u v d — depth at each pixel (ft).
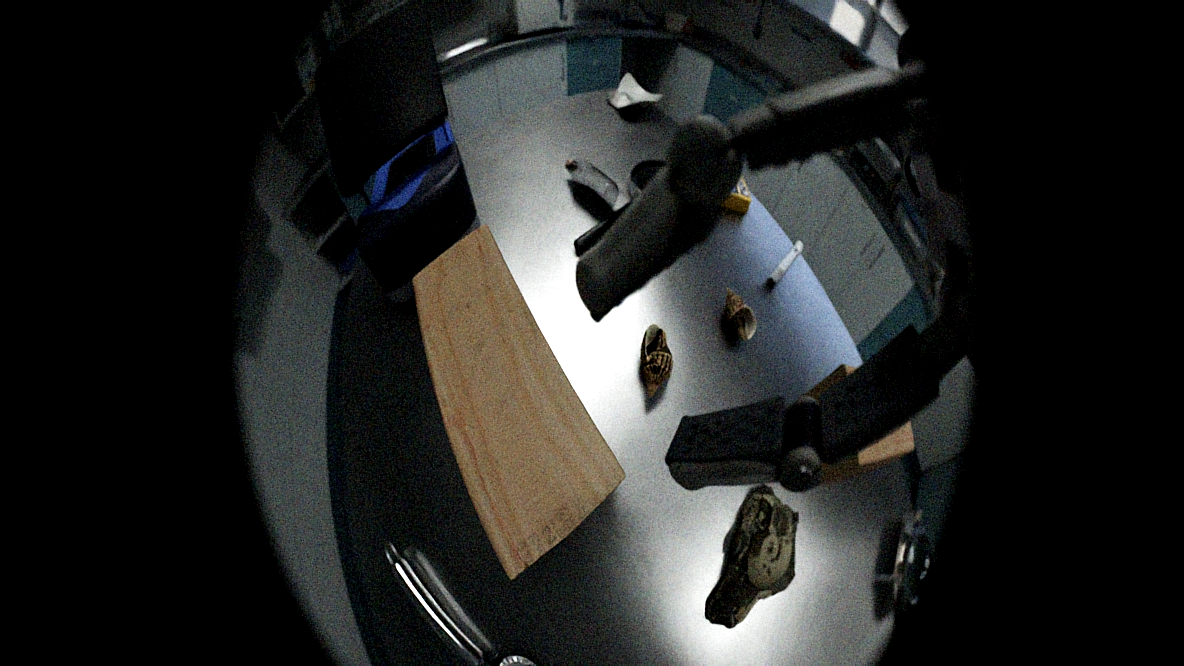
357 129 0.460
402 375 0.730
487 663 0.358
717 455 0.176
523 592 0.503
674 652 0.434
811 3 2.451
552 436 0.435
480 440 0.414
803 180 3.975
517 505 0.374
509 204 1.129
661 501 0.643
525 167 1.274
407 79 0.527
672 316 0.908
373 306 0.842
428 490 0.583
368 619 1.414
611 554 0.574
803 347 0.887
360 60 0.350
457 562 0.506
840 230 3.477
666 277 0.983
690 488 0.207
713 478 0.183
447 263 0.588
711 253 1.065
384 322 0.813
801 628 0.389
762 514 0.569
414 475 0.592
